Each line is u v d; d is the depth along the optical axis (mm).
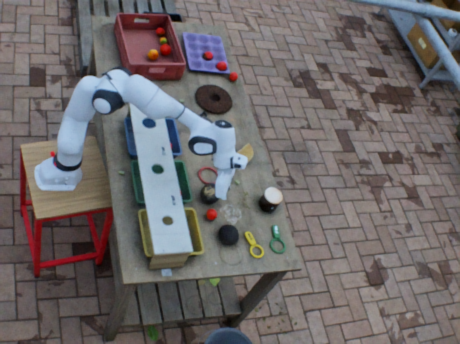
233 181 2526
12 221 2948
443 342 3338
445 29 4671
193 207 2372
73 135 2147
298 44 4749
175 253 2055
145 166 2235
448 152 4519
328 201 3753
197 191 2430
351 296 3343
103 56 2752
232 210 2426
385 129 4419
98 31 2853
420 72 5128
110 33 2871
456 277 3705
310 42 4820
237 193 2491
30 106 3454
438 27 4687
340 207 3754
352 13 5378
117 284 2670
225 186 2092
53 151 2374
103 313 2805
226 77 2938
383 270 3541
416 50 5019
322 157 3994
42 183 2400
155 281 2113
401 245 3721
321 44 4858
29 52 3729
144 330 2820
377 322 3283
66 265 2899
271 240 2385
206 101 2749
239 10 4780
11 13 3907
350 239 3612
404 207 3954
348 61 4831
